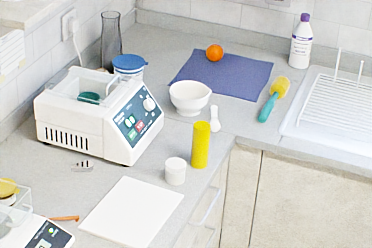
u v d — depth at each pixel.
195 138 1.838
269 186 2.113
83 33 2.297
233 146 2.089
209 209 1.864
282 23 2.450
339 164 1.949
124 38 2.561
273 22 2.462
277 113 2.149
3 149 1.936
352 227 2.069
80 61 2.254
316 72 2.387
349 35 2.371
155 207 1.731
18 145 1.955
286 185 2.086
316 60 2.465
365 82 2.342
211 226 2.029
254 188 2.140
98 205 1.729
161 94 2.222
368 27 2.327
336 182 2.008
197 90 2.156
